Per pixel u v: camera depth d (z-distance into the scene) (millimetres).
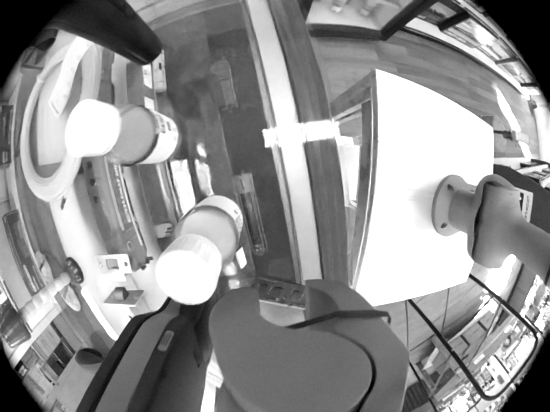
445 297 1475
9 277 428
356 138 869
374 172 233
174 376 69
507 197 112
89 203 356
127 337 71
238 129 737
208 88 679
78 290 266
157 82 581
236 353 61
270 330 75
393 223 248
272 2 115
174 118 681
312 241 195
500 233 122
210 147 753
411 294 291
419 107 200
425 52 815
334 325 73
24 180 150
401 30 771
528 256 71
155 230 666
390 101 200
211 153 760
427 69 865
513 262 1537
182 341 88
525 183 450
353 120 1005
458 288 1463
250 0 118
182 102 690
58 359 1326
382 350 52
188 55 622
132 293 180
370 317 73
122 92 499
